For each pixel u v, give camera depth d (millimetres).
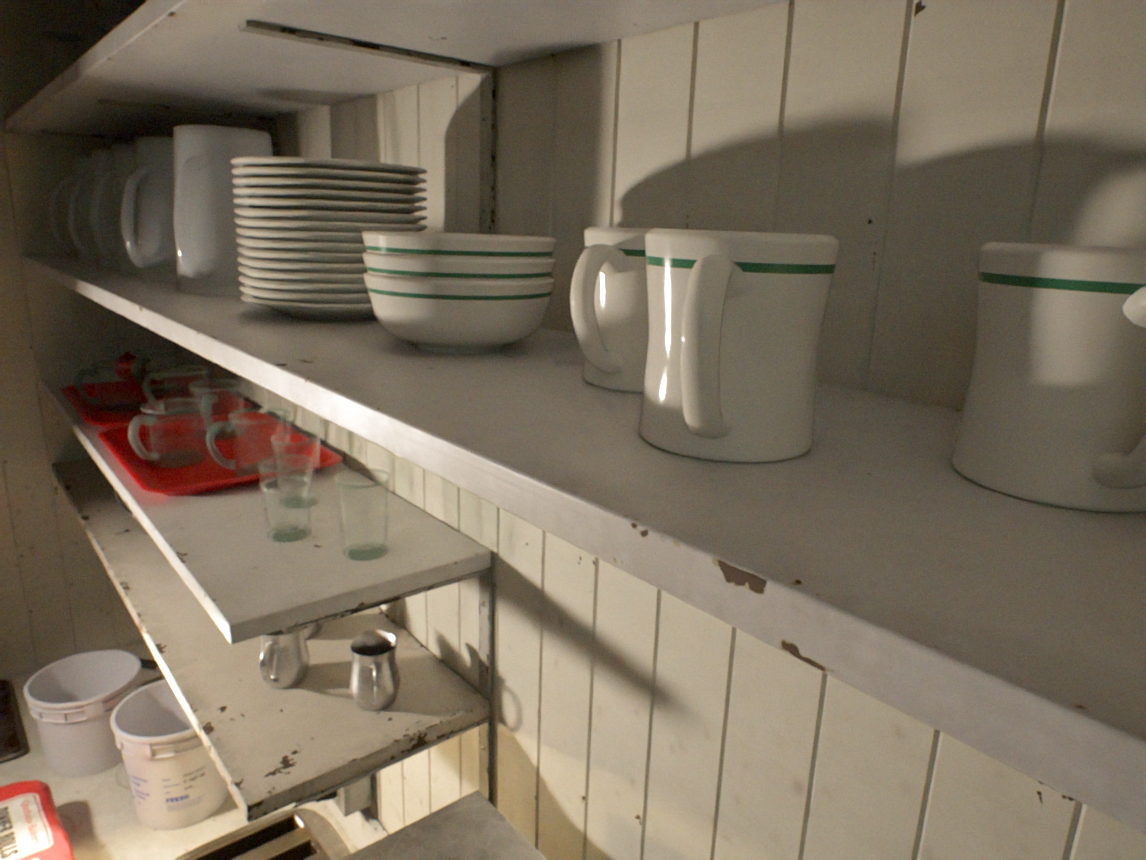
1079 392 284
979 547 253
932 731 506
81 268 1309
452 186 856
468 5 549
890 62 468
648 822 745
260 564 835
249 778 796
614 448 351
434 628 1036
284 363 524
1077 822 447
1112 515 288
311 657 1022
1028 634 197
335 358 550
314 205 684
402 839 774
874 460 348
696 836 696
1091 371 281
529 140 742
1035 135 413
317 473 1140
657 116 615
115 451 1140
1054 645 192
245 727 876
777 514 276
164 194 1796
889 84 470
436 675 993
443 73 804
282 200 681
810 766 587
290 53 731
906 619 203
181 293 957
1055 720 168
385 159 965
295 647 947
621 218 662
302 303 704
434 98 859
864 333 505
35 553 1777
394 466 1065
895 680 197
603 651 763
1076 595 220
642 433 364
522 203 764
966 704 183
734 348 324
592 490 294
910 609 209
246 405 1448
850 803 564
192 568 818
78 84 949
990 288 307
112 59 786
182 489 994
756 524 266
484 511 898
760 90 540
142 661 1820
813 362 343
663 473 318
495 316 557
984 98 430
